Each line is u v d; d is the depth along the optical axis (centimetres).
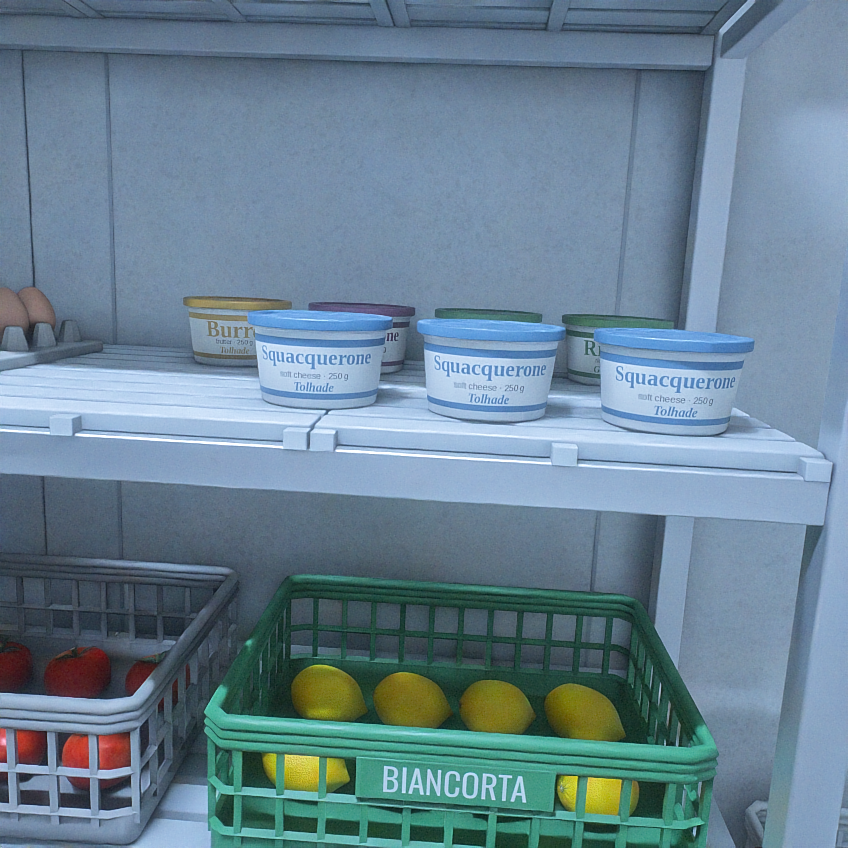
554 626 97.9
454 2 74.7
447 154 88.5
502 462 50.1
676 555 90.0
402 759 59.3
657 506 49.9
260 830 61.7
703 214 83.1
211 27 83.8
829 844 52.7
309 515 97.5
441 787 59.5
